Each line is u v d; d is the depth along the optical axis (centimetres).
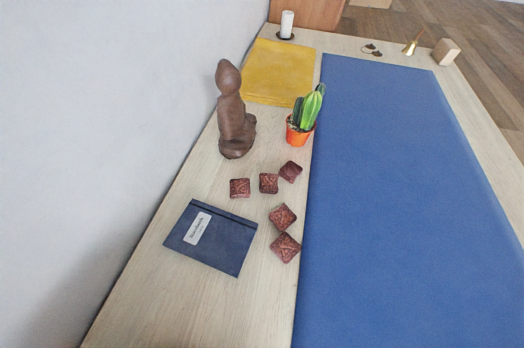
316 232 52.0
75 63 27.7
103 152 35.2
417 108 85.4
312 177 61.8
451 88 97.1
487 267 49.6
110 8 30.8
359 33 177.7
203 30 59.4
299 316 41.7
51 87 25.6
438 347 40.1
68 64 26.9
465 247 52.1
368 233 52.7
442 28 196.7
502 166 69.8
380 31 183.3
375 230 53.3
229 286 44.4
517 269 49.7
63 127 28.0
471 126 81.4
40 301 30.2
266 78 89.9
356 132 74.6
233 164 63.4
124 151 39.8
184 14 48.9
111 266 43.4
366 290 45.1
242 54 102.9
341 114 80.1
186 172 60.7
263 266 47.1
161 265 45.9
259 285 44.8
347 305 43.3
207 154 65.1
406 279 46.9
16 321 27.6
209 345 38.6
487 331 42.1
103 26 30.3
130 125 39.9
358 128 75.9
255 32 118.6
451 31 193.6
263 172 62.3
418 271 48.1
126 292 42.6
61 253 31.7
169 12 43.6
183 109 58.2
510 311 44.5
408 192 60.8
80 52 28.0
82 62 28.5
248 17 99.0
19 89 22.7
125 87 36.7
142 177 47.0
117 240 43.5
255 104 81.1
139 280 44.0
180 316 40.8
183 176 59.8
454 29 197.1
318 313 42.1
